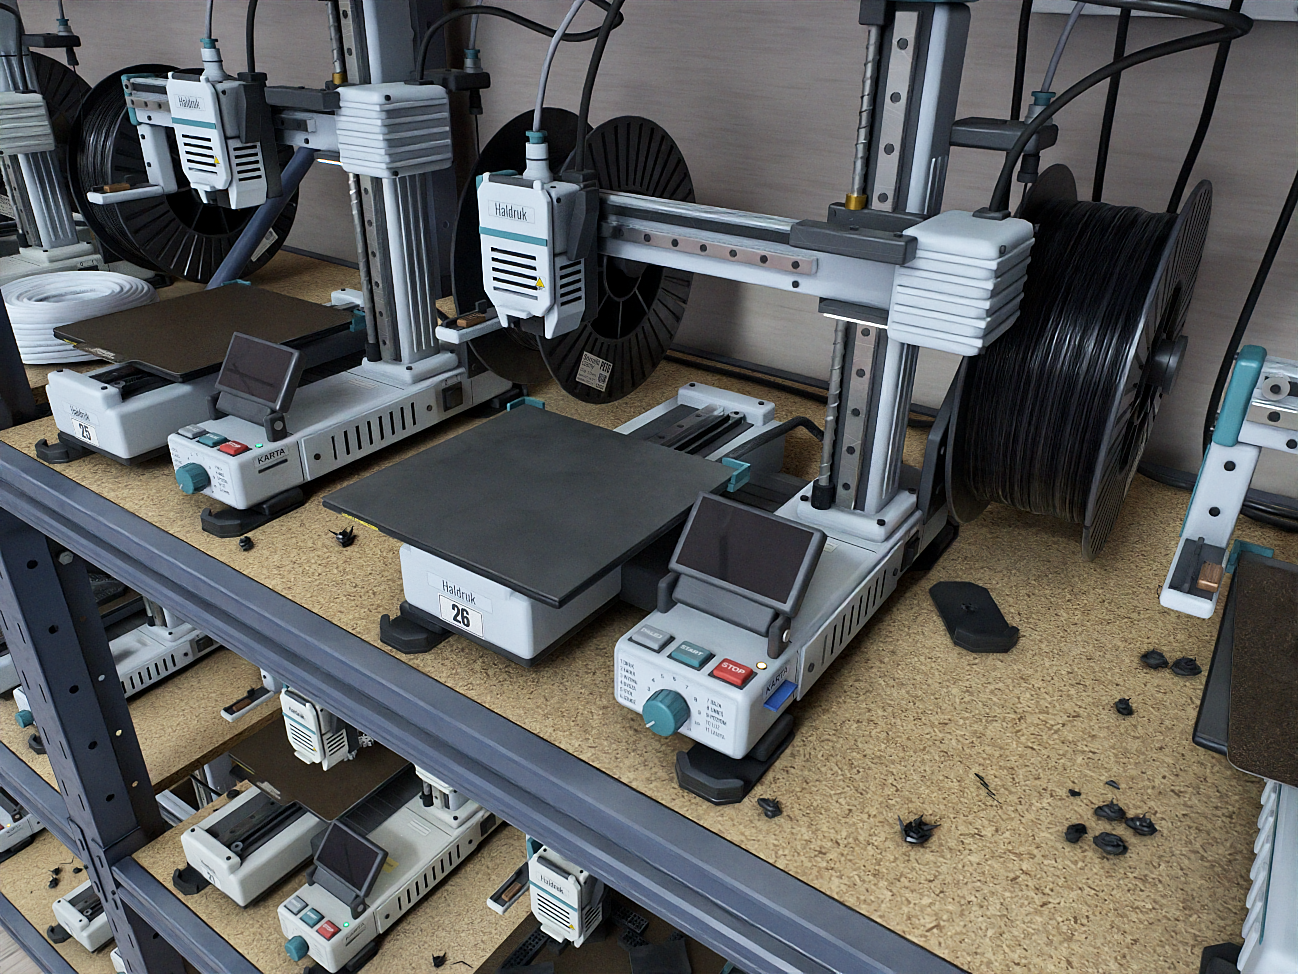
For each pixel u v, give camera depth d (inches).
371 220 30.20
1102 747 20.56
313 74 53.30
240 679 53.77
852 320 20.45
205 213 47.51
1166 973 15.83
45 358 38.57
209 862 39.83
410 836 41.44
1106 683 22.48
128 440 29.82
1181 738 20.87
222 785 59.56
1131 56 16.79
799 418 29.30
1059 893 17.19
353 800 41.34
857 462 23.09
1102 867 17.73
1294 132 29.02
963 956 16.03
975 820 18.67
